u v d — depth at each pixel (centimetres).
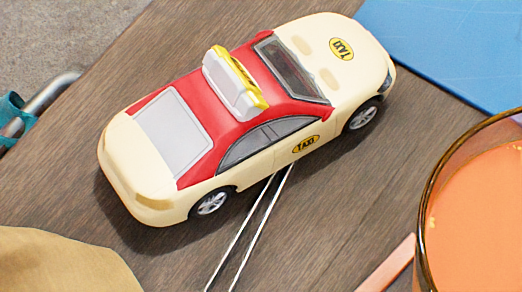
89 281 42.4
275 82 44.4
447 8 50.8
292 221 45.9
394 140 47.8
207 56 44.0
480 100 48.4
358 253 45.3
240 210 46.2
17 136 54.5
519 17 50.5
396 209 46.2
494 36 50.0
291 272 44.9
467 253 31.3
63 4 145.9
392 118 48.3
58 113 48.3
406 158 47.4
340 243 45.5
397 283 44.7
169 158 43.7
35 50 142.5
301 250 45.3
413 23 50.3
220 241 45.5
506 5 50.9
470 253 31.3
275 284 44.6
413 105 48.6
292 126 44.5
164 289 44.5
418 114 48.4
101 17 145.0
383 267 44.6
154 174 43.5
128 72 49.3
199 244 45.4
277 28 47.3
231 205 46.3
